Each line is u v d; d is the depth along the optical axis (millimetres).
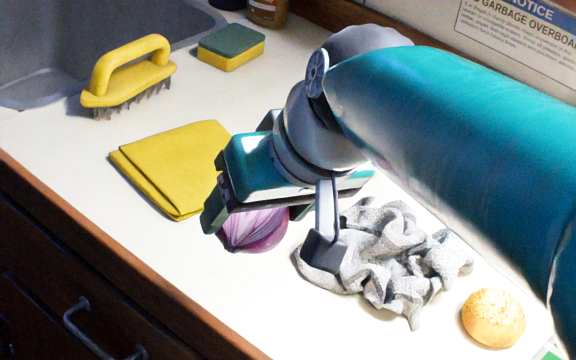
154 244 892
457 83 374
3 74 1609
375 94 424
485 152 323
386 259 918
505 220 301
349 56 490
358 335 826
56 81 1665
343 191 644
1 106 1061
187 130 1044
